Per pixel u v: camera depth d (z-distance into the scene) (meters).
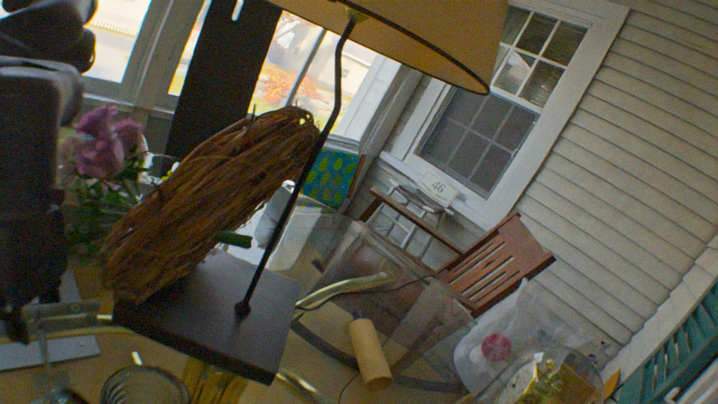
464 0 0.294
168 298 0.476
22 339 0.302
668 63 1.654
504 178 2.270
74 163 0.444
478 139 2.442
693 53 1.561
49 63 0.299
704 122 1.532
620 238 1.805
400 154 2.778
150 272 0.333
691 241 1.557
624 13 1.785
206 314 0.487
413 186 2.566
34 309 0.330
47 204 0.289
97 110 0.418
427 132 2.697
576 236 1.962
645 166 1.740
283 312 0.572
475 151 2.451
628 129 1.798
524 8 2.271
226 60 1.679
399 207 1.884
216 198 0.316
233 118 1.832
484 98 2.428
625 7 1.779
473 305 1.376
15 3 0.407
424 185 2.557
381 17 0.264
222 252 0.638
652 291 1.660
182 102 1.608
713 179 1.503
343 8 0.570
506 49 2.446
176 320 0.448
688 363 0.599
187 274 0.541
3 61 0.263
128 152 0.475
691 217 1.567
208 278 0.558
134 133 0.482
